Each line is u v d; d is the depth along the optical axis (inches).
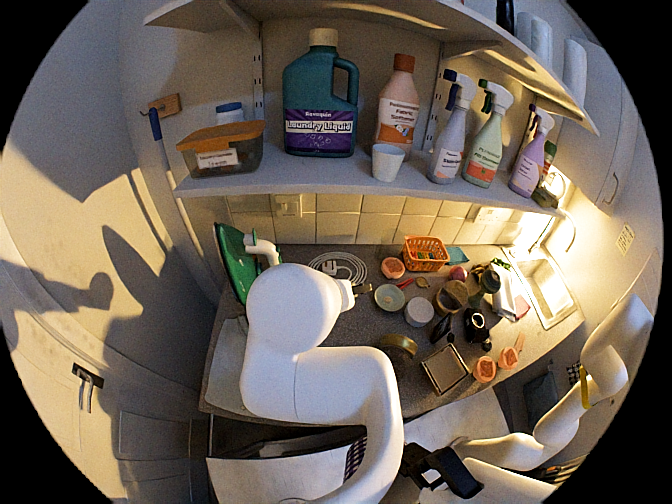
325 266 27.66
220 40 12.38
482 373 15.64
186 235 29.96
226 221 28.53
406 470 3.32
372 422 4.11
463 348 20.05
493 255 31.86
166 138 18.84
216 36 11.93
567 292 24.03
